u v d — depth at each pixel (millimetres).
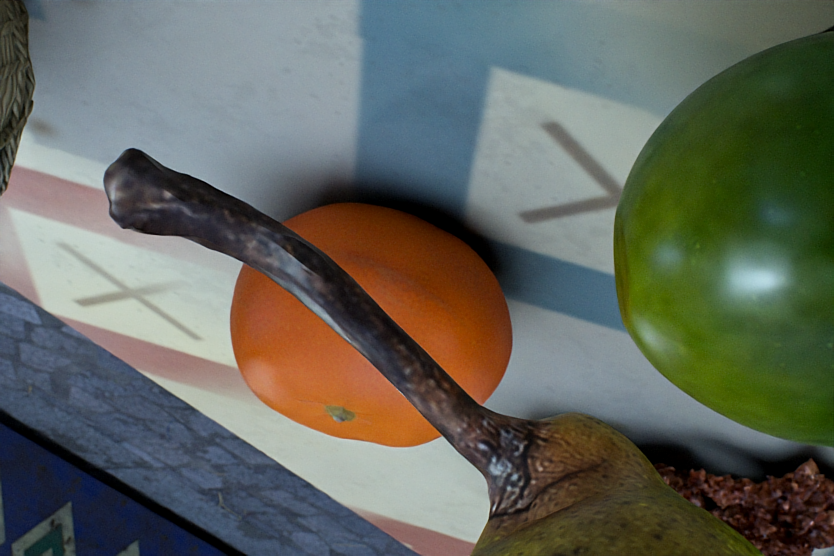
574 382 314
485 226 267
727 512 324
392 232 258
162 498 3325
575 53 216
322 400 265
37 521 3108
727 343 167
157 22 241
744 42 203
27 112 232
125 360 381
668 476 318
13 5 225
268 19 231
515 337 303
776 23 198
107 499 3241
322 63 237
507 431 90
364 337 88
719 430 314
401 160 256
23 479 3095
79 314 363
